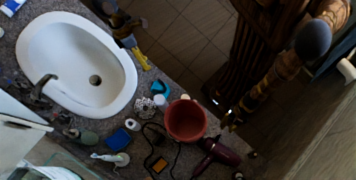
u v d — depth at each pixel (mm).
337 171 457
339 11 587
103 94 1053
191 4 1767
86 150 937
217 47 1827
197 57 1799
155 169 984
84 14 907
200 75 1812
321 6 637
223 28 1827
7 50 862
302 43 503
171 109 837
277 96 1954
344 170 437
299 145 832
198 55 1800
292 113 1533
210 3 1795
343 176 425
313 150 669
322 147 620
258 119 1931
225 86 1580
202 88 1719
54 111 906
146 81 968
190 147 1022
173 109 854
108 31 928
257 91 697
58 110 908
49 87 888
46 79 813
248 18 884
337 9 584
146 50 1721
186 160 1022
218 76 1714
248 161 1081
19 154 477
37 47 901
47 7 880
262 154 1426
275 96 1950
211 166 1047
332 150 549
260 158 1093
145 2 1699
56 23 886
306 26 490
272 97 1945
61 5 889
